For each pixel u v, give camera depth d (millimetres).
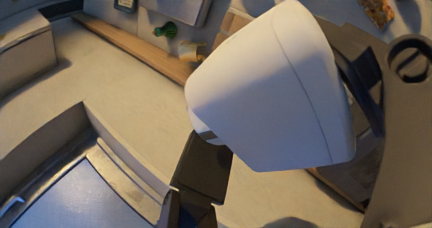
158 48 497
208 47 418
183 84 414
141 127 307
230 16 329
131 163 295
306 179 343
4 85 177
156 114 343
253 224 237
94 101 307
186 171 79
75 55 392
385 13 133
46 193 214
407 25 106
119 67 415
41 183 215
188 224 73
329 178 262
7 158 136
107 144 338
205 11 340
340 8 200
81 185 271
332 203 308
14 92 214
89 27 518
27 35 186
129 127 297
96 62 400
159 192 301
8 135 155
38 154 222
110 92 341
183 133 331
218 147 99
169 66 436
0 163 117
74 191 254
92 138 360
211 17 364
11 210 123
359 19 186
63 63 350
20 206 147
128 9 465
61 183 249
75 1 1017
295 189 313
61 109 259
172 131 326
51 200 211
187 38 434
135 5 444
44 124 219
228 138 54
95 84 341
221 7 337
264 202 273
